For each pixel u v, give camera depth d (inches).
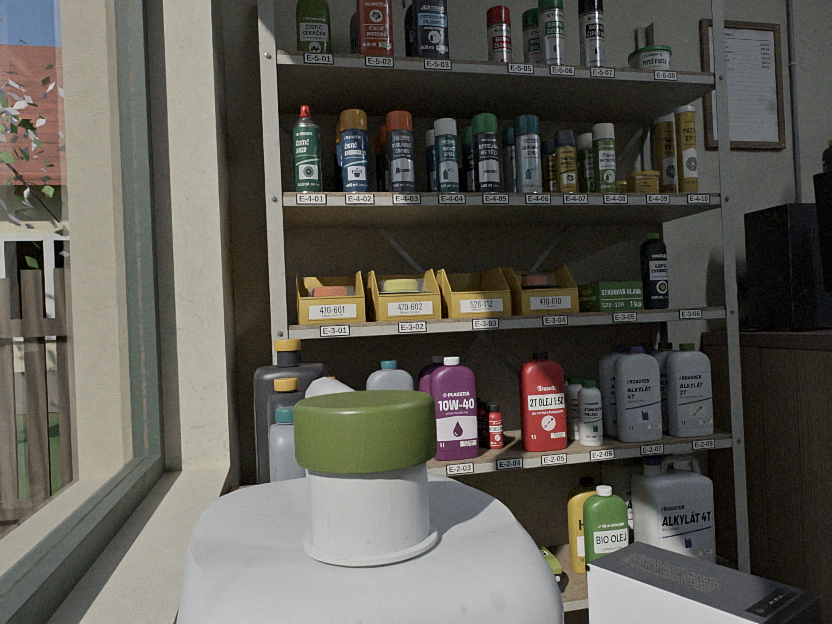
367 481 7.55
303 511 9.96
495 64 58.91
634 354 63.12
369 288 61.77
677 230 78.37
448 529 8.78
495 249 72.99
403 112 57.49
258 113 67.28
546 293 60.27
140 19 50.22
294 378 39.03
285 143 67.86
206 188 52.81
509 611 7.21
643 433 62.32
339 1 69.43
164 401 51.79
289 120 67.99
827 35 83.94
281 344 43.82
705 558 63.57
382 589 7.03
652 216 69.94
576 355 75.03
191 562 8.23
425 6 58.06
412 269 70.75
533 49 64.66
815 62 83.43
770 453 68.27
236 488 49.91
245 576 7.51
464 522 9.08
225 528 9.35
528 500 73.36
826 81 83.78
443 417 57.86
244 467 66.33
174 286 52.11
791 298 67.50
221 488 45.57
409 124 57.86
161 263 51.92
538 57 64.58
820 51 83.64
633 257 76.95
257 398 43.20
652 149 77.16
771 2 82.05
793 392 64.84
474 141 59.91
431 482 11.48
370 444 7.41
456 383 58.11
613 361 65.85
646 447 61.59
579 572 64.93
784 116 81.41
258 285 66.97
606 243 76.17
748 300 73.68
